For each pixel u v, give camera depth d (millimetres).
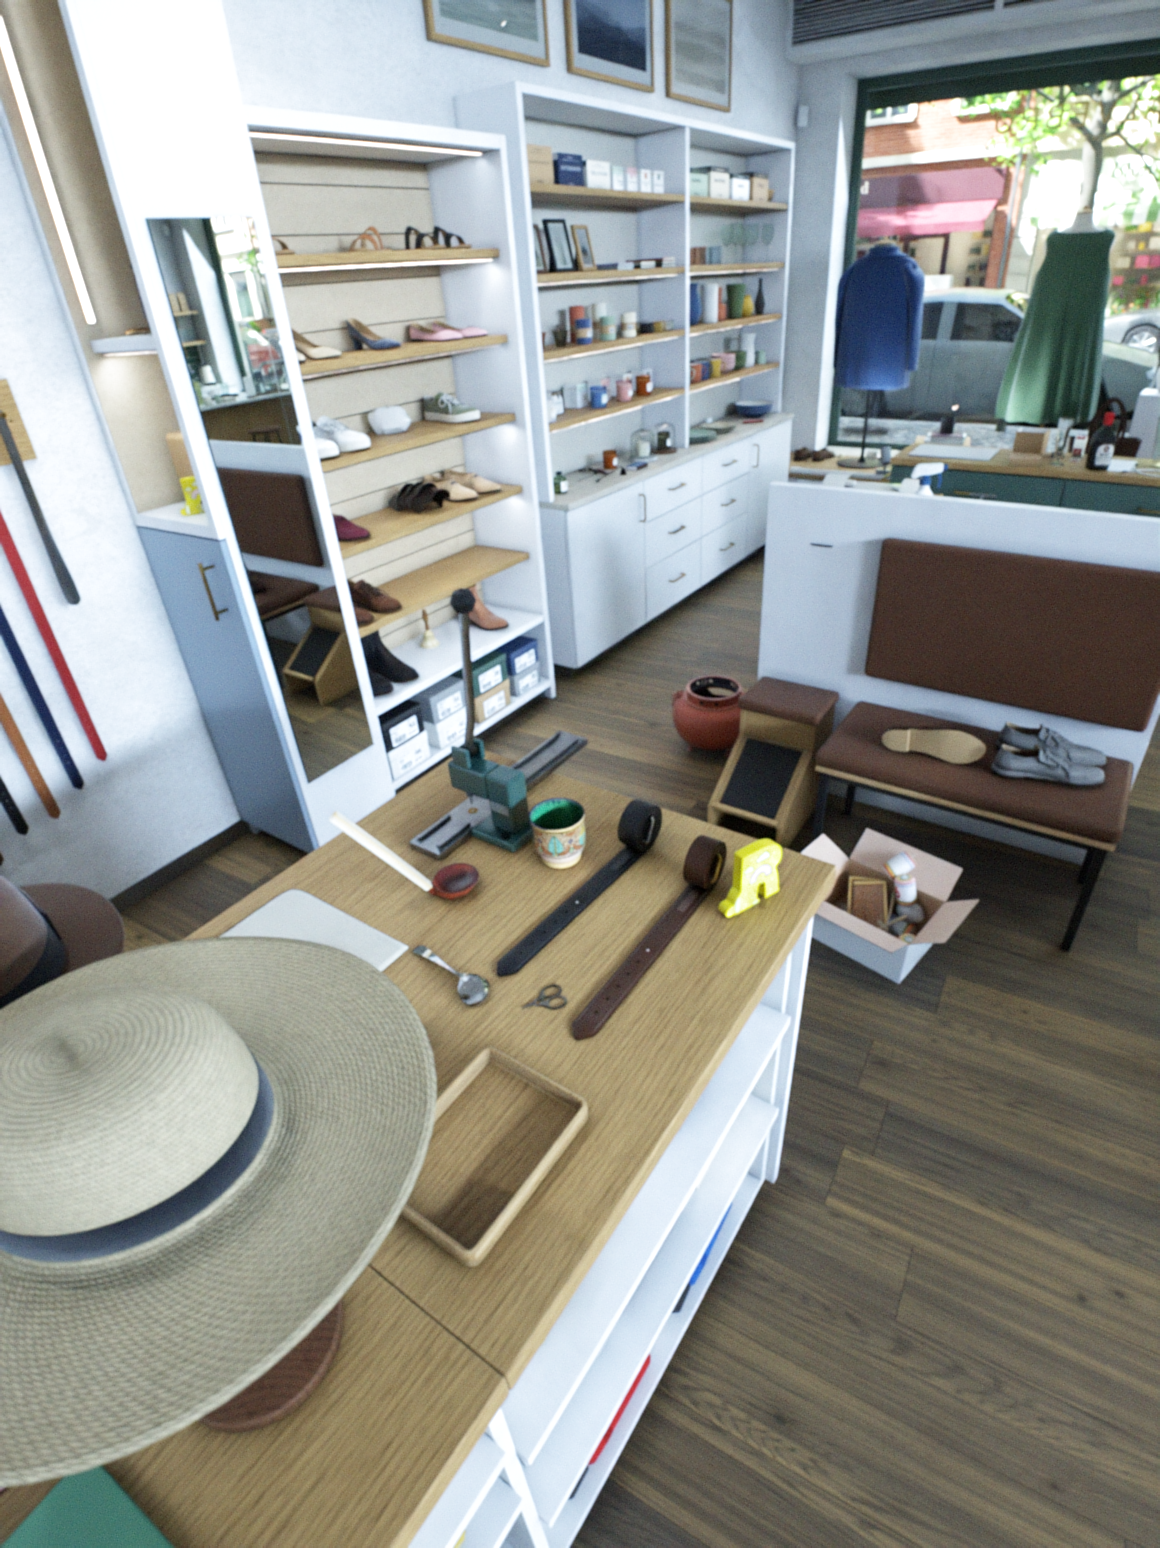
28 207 1875
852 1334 1447
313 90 2381
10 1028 490
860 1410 1344
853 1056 1970
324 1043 582
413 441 2702
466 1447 624
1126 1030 1974
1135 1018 2002
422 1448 613
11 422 1971
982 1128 1780
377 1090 544
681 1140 1149
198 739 2683
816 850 2370
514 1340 677
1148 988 2080
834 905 2407
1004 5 3961
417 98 2687
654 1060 917
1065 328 4386
